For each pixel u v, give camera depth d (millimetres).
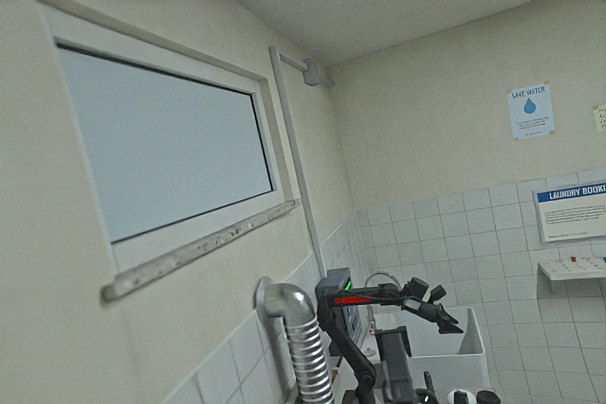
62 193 643
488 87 2450
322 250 1872
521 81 2395
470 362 1888
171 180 1017
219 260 1034
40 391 566
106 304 683
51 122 649
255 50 1544
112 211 819
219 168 1253
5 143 578
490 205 2533
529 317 2560
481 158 2516
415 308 1381
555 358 2553
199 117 1198
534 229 2479
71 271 633
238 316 1074
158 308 797
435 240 2663
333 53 2443
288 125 1705
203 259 969
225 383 953
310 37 2042
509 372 2644
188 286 897
